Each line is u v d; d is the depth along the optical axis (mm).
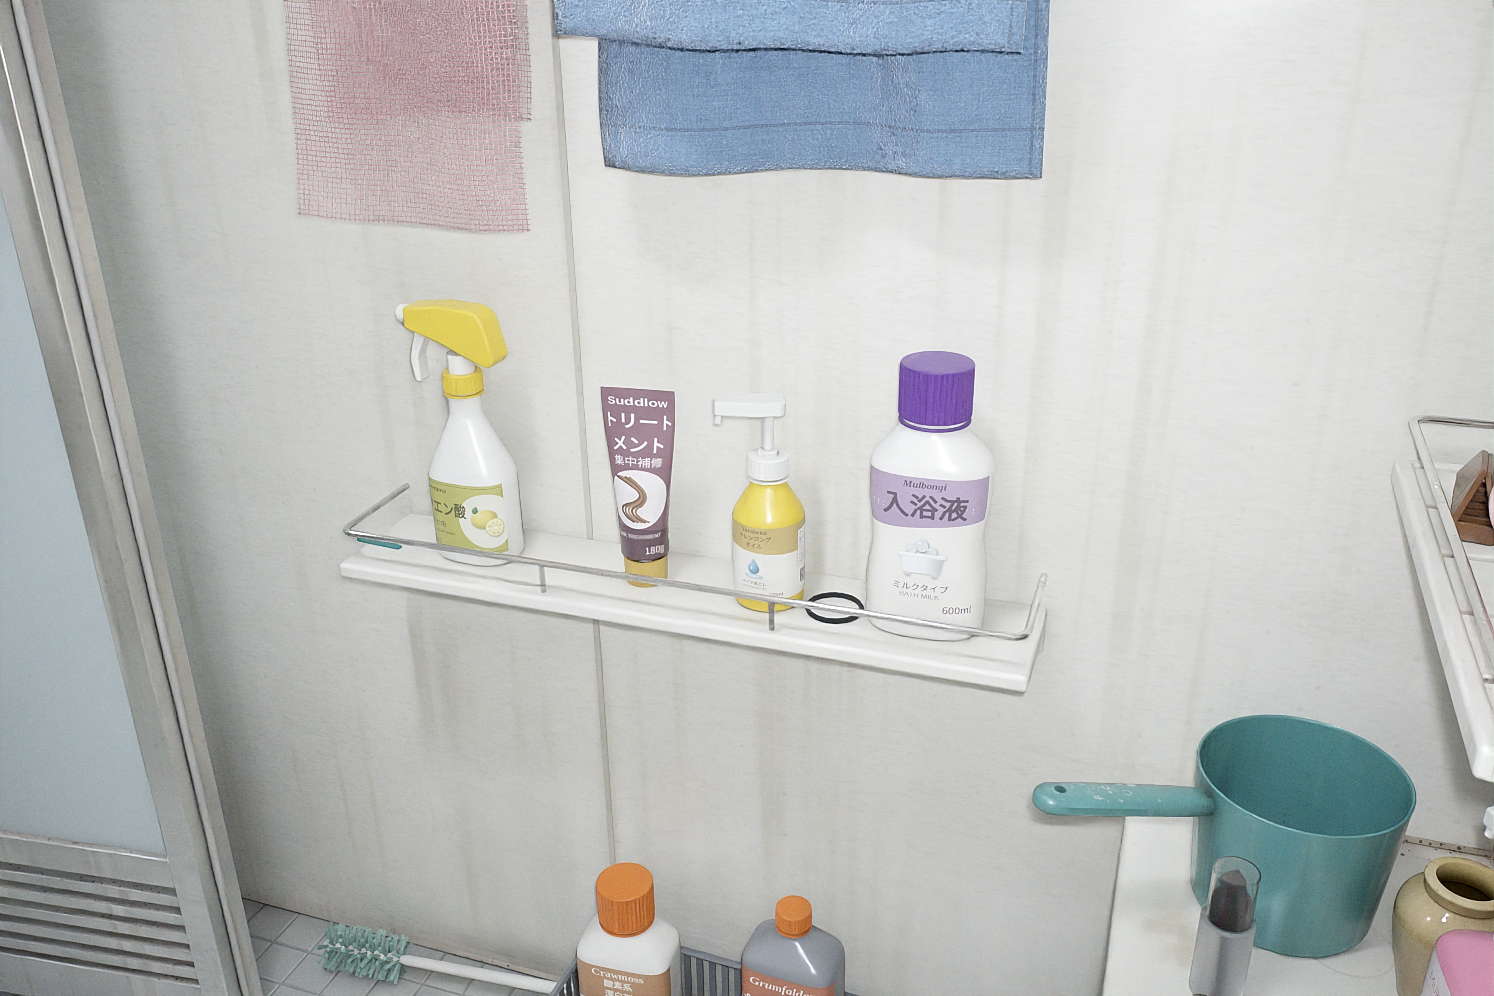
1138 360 933
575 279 1061
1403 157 825
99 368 1055
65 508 1110
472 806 1349
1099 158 887
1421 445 818
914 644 982
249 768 1445
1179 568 985
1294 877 861
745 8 828
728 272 1013
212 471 1283
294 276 1155
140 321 1237
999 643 982
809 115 909
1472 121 804
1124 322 925
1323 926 877
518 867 1363
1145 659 1025
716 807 1237
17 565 1149
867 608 1007
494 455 1080
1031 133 855
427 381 1152
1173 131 864
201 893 1260
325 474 1235
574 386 1102
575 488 1144
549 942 1393
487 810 1344
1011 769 1108
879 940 1235
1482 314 846
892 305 978
